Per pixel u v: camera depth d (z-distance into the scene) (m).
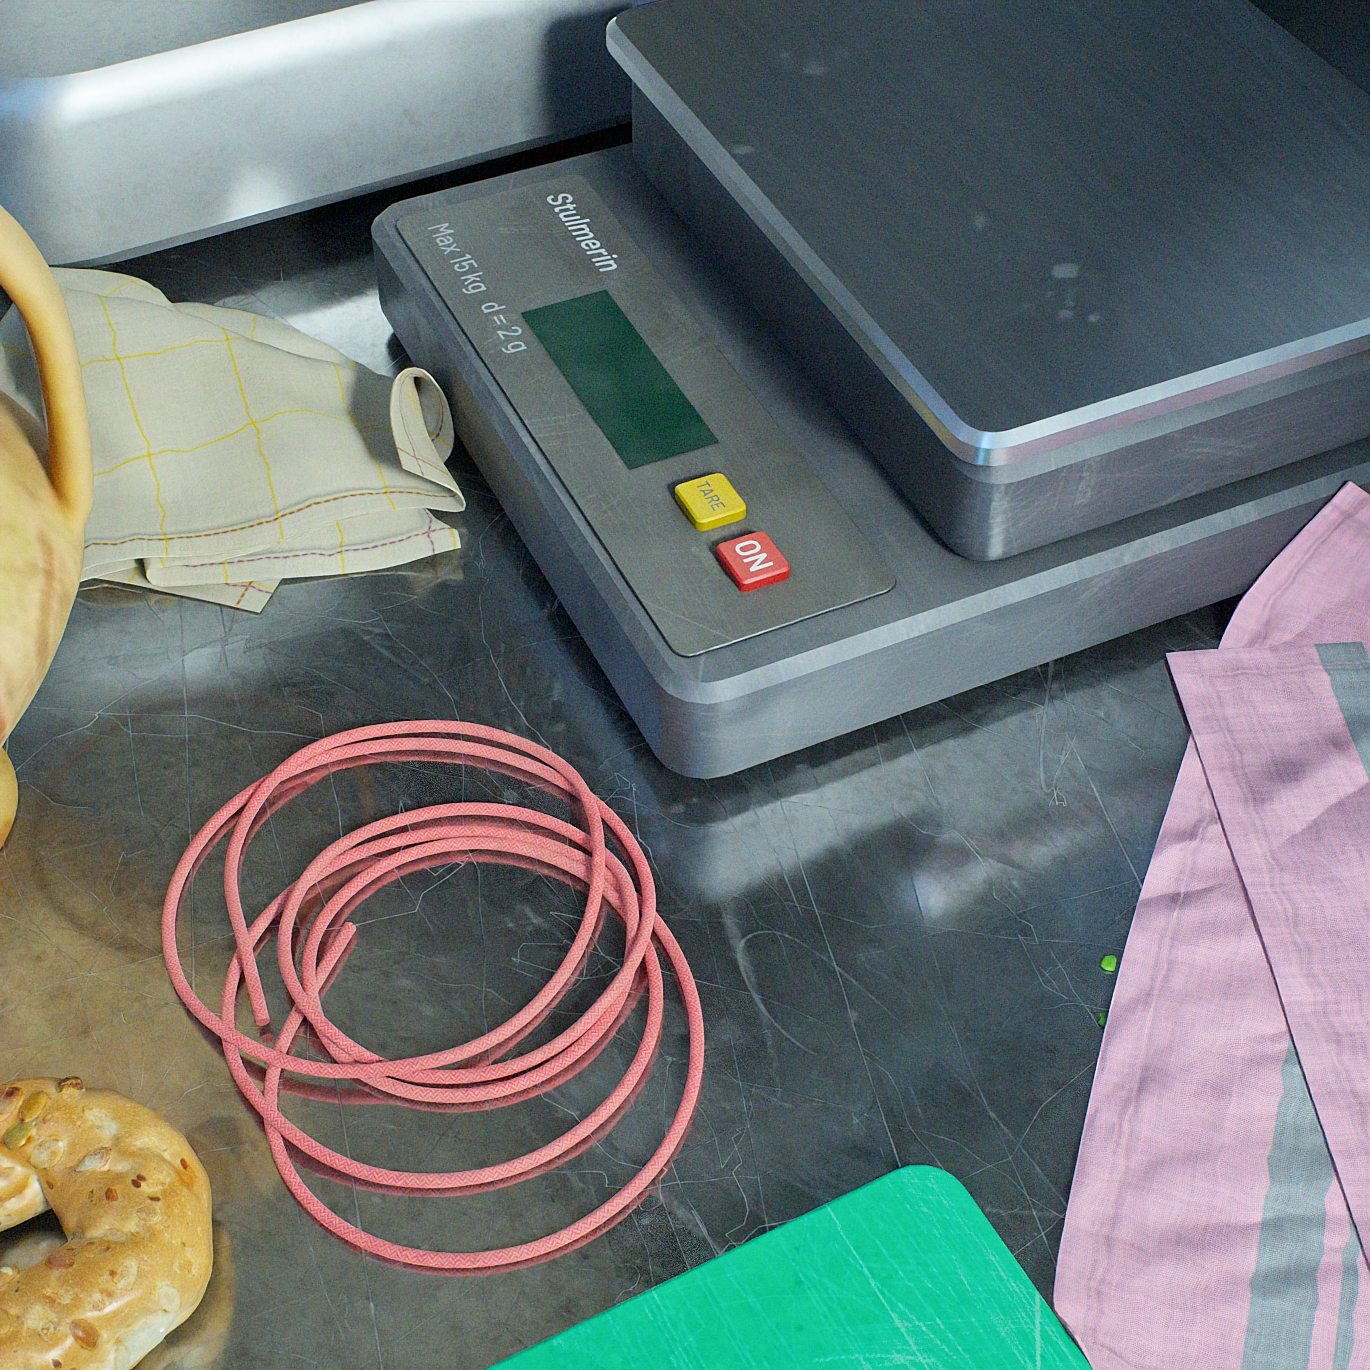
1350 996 0.568
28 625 0.516
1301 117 0.684
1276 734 0.632
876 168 0.661
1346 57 0.826
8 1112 0.510
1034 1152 0.538
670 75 0.697
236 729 0.634
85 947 0.579
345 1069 0.545
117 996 0.568
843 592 0.609
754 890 0.594
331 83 0.753
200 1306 0.507
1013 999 0.570
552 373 0.676
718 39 0.713
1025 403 0.583
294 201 0.776
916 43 0.713
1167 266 0.627
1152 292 0.618
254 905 0.589
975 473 0.595
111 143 0.729
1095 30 0.720
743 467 0.646
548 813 0.613
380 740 0.626
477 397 0.675
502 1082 0.547
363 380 0.723
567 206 0.740
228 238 0.804
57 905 0.588
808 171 0.660
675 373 0.677
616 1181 0.531
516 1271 0.514
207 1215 0.506
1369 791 0.617
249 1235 0.520
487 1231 0.521
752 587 0.609
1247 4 0.733
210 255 0.797
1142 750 0.631
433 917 0.587
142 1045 0.557
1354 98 0.692
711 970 0.575
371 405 0.721
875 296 0.616
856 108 0.685
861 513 0.634
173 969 0.569
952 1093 0.550
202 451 0.699
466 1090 0.545
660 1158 0.531
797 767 0.625
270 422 0.696
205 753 0.627
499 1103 0.546
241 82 0.738
